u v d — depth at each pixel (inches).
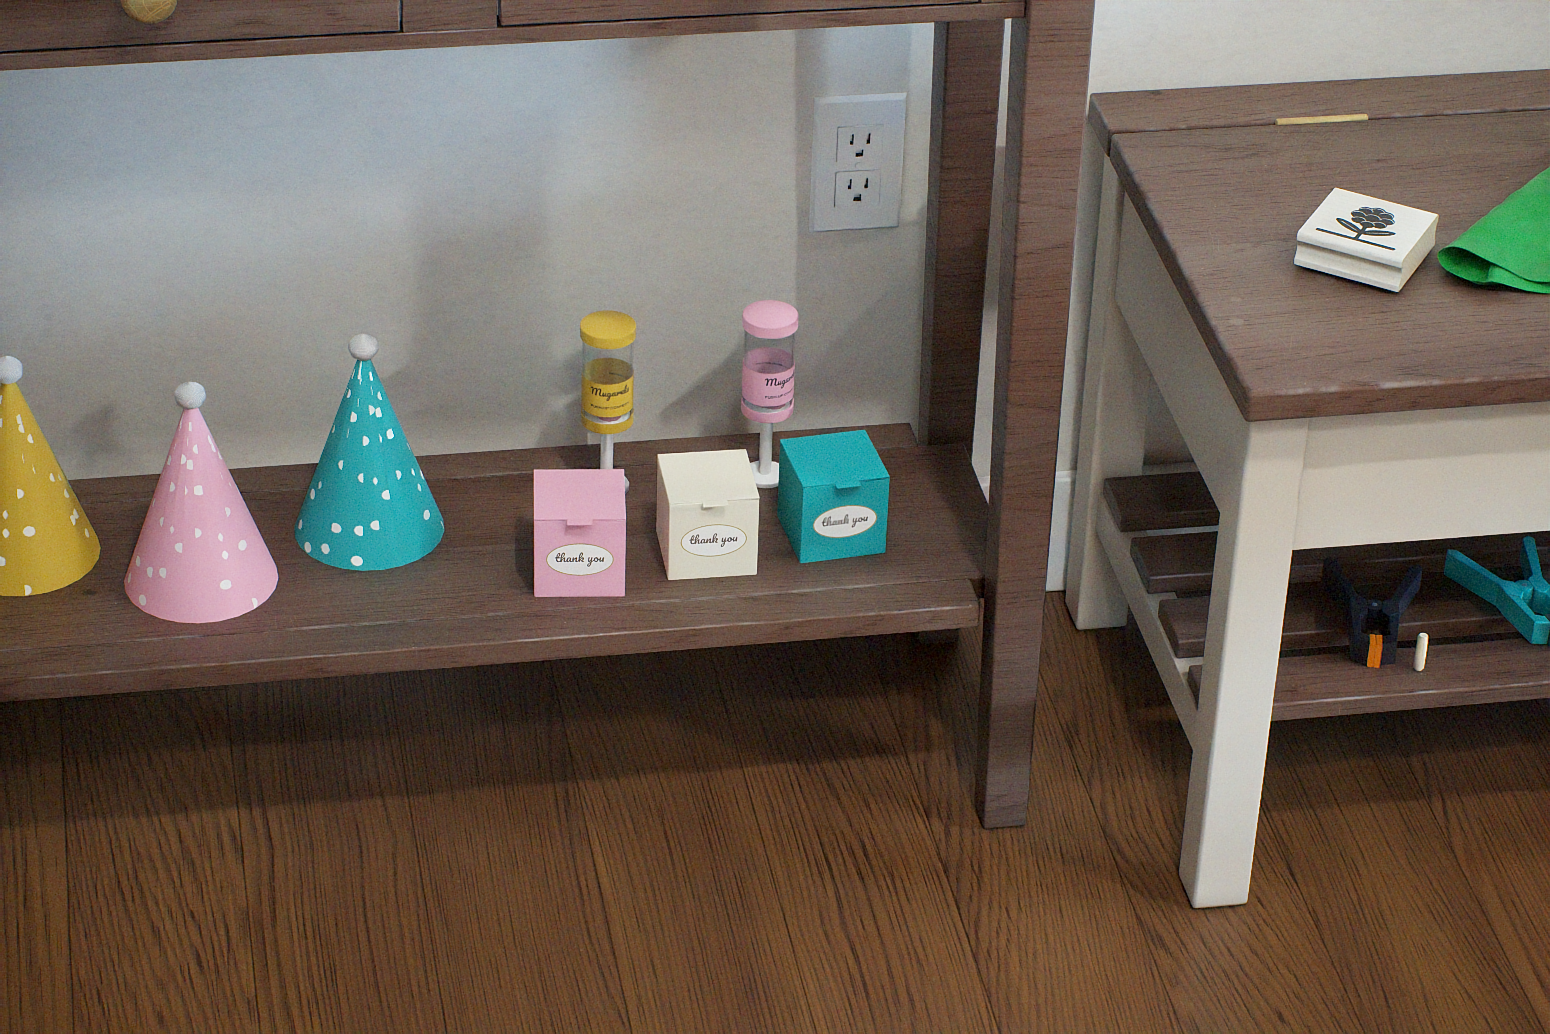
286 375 114.47
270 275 112.51
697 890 110.16
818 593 108.98
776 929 108.82
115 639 106.02
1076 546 120.53
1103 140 111.81
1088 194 115.94
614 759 115.20
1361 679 109.65
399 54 109.30
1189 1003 106.72
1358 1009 106.73
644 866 111.00
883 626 108.57
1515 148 110.97
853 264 115.83
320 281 112.91
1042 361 104.09
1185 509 116.74
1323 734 117.39
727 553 109.08
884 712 117.61
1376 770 115.95
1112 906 110.16
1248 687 105.77
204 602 106.68
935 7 97.92
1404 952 108.85
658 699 117.80
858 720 117.23
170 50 94.80
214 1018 104.87
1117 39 113.16
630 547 110.61
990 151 110.64
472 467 113.87
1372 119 112.44
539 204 112.79
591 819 112.74
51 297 111.62
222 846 111.12
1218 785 107.52
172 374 113.76
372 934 108.06
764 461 113.46
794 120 112.75
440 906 109.19
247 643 106.06
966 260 112.61
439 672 118.60
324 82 109.37
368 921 108.53
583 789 113.93
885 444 115.66
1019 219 101.50
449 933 108.21
